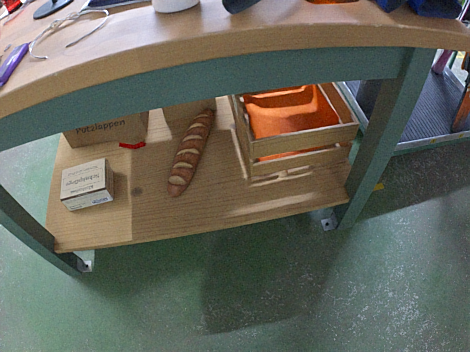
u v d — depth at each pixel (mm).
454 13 382
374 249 949
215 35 318
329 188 865
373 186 790
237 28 320
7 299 816
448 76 1283
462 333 732
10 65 305
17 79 301
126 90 418
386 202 1048
